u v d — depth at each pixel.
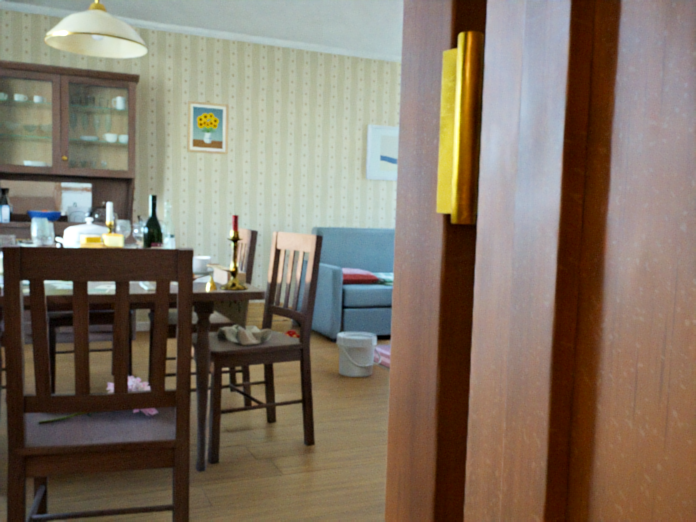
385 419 3.441
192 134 5.758
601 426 0.247
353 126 6.343
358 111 6.351
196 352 2.639
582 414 0.255
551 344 0.255
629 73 0.235
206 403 2.665
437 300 0.359
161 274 1.589
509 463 0.278
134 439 1.658
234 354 2.776
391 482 0.389
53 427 1.729
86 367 1.585
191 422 3.294
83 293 1.550
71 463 1.619
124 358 1.604
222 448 2.947
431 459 0.365
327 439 3.107
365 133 6.397
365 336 4.492
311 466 2.768
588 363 0.253
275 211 6.109
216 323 3.434
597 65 0.248
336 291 5.405
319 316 5.633
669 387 0.220
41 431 1.696
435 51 0.355
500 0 0.301
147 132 5.618
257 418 3.390
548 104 0.256
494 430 0.305
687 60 0.214
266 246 6.102
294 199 6.171
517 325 0.273
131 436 1.680
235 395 3.802
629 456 0.235
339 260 6.099
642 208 0.230
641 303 0.230
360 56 6.301
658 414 0.224
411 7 0.368
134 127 5.279
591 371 0.251
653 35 0.225
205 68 5.763
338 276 5.401
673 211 0.218
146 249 1.572
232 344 2.884
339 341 4.343
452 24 0.347
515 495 0.274
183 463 1.677
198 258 2.630
